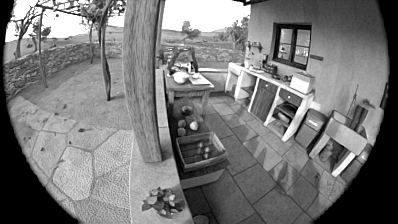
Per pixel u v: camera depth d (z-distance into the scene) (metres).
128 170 0.693
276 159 0.900
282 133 1.311
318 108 1.034
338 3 0.508
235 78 3.046
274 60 2.301
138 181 0.323
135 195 0.232
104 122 1.250
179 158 0.694
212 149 0.823
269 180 0.624
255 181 0.668
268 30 2.278
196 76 1.586
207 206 0.450
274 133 1.423
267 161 0.912
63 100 1.161
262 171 0.781
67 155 0.373
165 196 0.190
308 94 1.033
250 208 0.348
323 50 1.021
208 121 1.817
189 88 1.312
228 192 0.595
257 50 2.672
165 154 0.561
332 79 0.841
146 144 0.422
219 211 0.383
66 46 2.857
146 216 0.132
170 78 1.538
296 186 0.366
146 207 0.121
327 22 0.854
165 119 0.919
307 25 1.376
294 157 0.814
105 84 1.788
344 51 0.600
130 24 0.294
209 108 2.238
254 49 2.777
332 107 0.759
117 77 3.105
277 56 2.282
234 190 0.609
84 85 2.058
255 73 2.022
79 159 0.462
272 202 0.323
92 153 0.661
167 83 1.350
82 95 1.642
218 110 2.187
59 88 1.403
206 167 0.637
